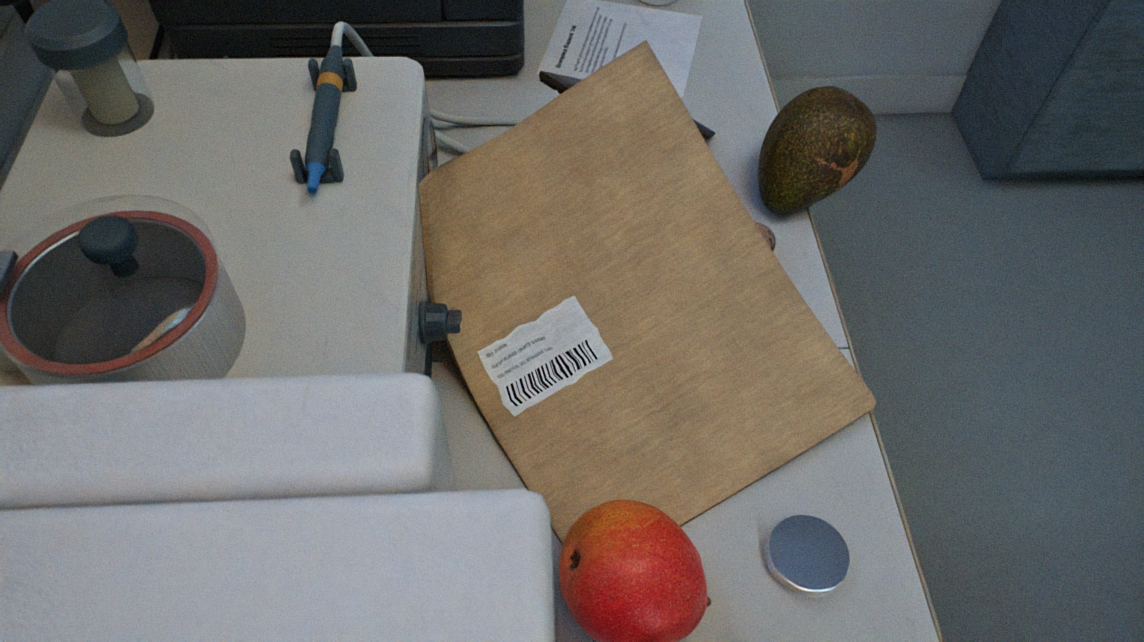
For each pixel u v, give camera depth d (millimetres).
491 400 539
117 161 495
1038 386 1636
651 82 564
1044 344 1695
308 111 524
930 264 1815
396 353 419
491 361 549
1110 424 1589
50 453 135
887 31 1926
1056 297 1767
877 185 1954
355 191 484
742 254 561
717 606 473
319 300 438
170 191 482
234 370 412
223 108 525
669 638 423
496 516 130
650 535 422
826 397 537
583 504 503
